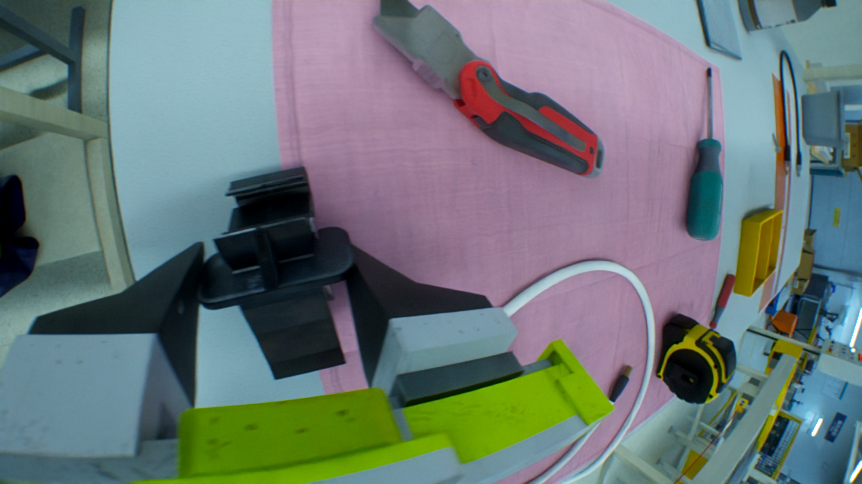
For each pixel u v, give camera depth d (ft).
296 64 0.400
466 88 0.450
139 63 0.304
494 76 0.454
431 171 0.520
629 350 0.881
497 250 0.602
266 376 0.475
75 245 1.500
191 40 0.329
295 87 0.408
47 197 1.335
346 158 0.461
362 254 0.400
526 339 0.680
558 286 0.688
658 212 0.811
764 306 1.738
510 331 0.301
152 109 0.330
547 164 0.612
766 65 1.196
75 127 1.200
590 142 0.567
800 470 15.252
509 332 0.299
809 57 6.593
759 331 7.273
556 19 0.556
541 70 0.565
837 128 1.517
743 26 0.999
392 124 0.478
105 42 1.637
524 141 0.504
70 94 1.548
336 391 0.527
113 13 0.262
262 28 0.368
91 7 1.462
